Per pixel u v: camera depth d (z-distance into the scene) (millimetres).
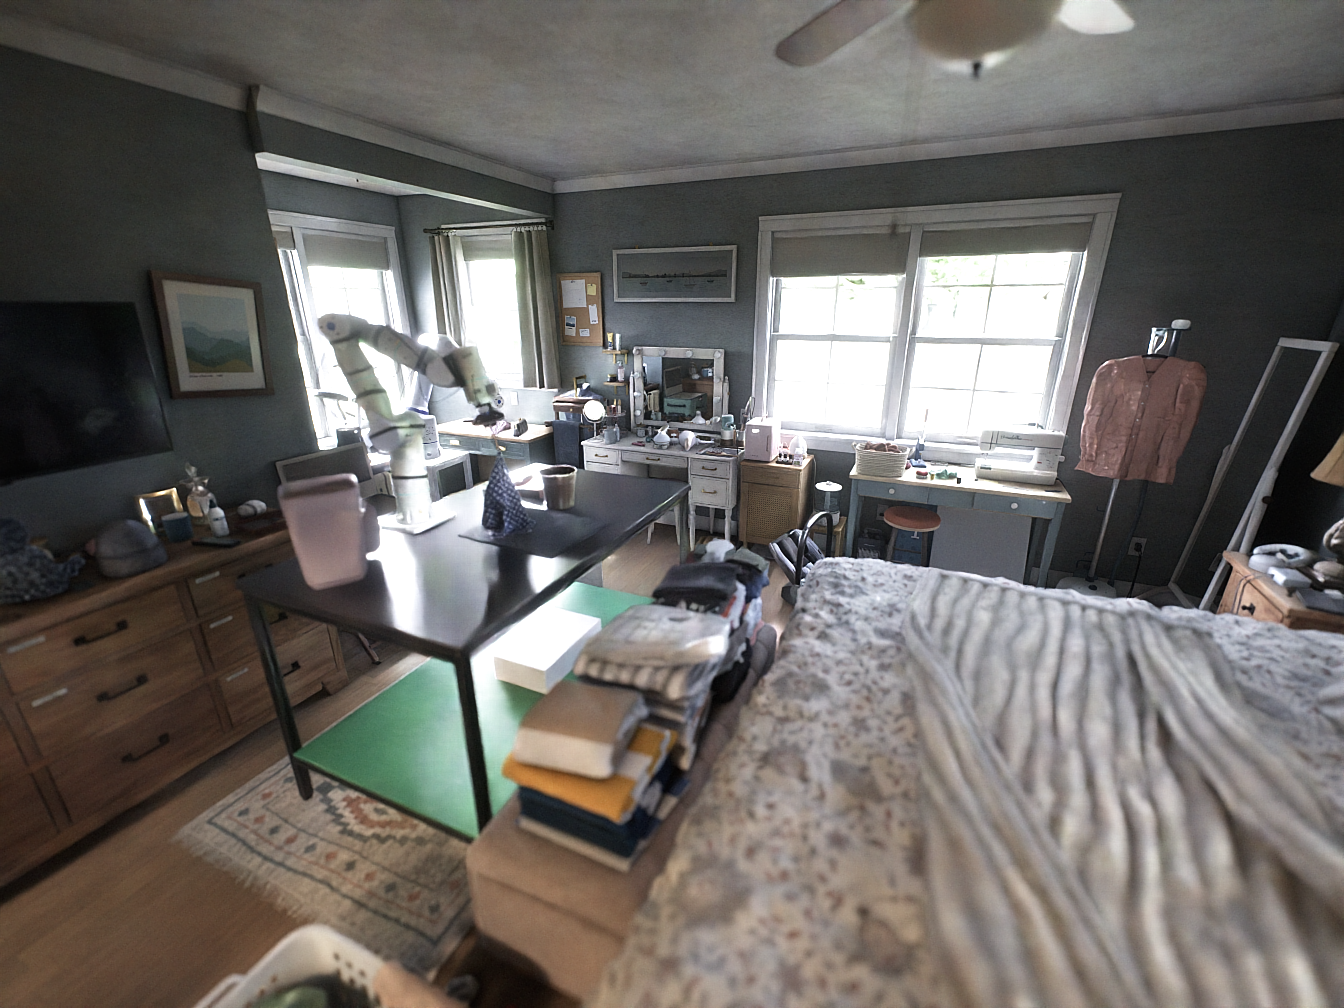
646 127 2952
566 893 1336
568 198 4231
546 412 4903
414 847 1921
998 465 3367
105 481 2206
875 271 3562
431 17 1824
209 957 1612
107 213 2114
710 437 4232
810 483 4098
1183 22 1880
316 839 1953
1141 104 2652
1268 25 1910
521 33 1928
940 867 1024
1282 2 1765
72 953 1627
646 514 2369
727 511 3945
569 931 1360
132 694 1968
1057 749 1368
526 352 4658
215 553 2122
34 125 1927
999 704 1510
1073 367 3277
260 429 2686
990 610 1985
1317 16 1855
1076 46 2045
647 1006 906
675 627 1682
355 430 3216
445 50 2060
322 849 1917
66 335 1917
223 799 2115
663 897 1119
